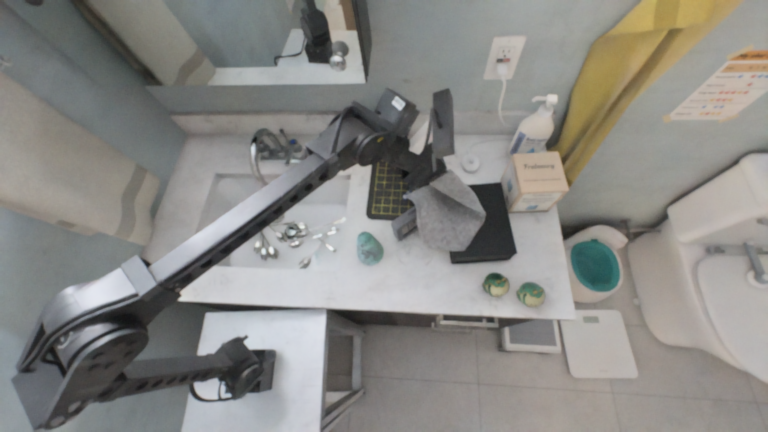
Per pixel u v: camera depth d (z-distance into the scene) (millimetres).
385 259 819
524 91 816
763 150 981
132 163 758
